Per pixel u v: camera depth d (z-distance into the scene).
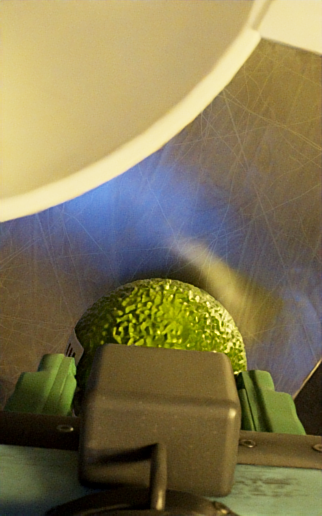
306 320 0.362
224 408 0.172
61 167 0.126
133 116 0.127
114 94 0.132
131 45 0.136
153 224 0.358
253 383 0.279
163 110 0.121
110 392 0.172
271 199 0.354
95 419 0.171
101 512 0.156
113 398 0.171
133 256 0.361
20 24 0.155
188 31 0.128
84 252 0.362
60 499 0.169
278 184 0.352
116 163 0.119
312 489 0.183
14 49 0.151
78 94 0.136
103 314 0.310
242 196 0.354
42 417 0.211
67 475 0.179
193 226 0.357
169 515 0.147
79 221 0.360
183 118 0.118
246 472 0.188
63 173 0.123
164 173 0.354
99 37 0.142
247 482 0.184
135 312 0.302
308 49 0.116
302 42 0.116
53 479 0.177
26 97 0.140
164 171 0.354
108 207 0.358
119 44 0.138
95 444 0.172
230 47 0.116
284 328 0.363
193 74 0.124
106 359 0.191
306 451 0.204
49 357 0.285
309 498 0.179
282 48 0.342
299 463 0.197
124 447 0.172
